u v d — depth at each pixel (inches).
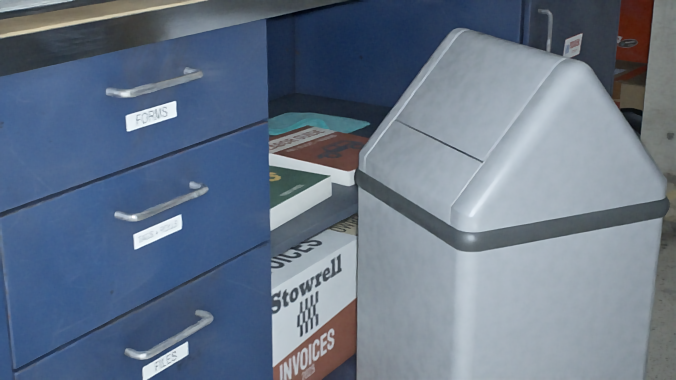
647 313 62.37
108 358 50.43
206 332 56.96
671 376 89.67
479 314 56.59
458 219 55.05
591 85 55.28
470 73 61.36
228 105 55.04
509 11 89.52
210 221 55.49
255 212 58.95
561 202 56.79
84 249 47.69
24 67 41.21
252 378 61.75
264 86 57.53
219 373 58.72
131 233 50.26
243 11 52.68
